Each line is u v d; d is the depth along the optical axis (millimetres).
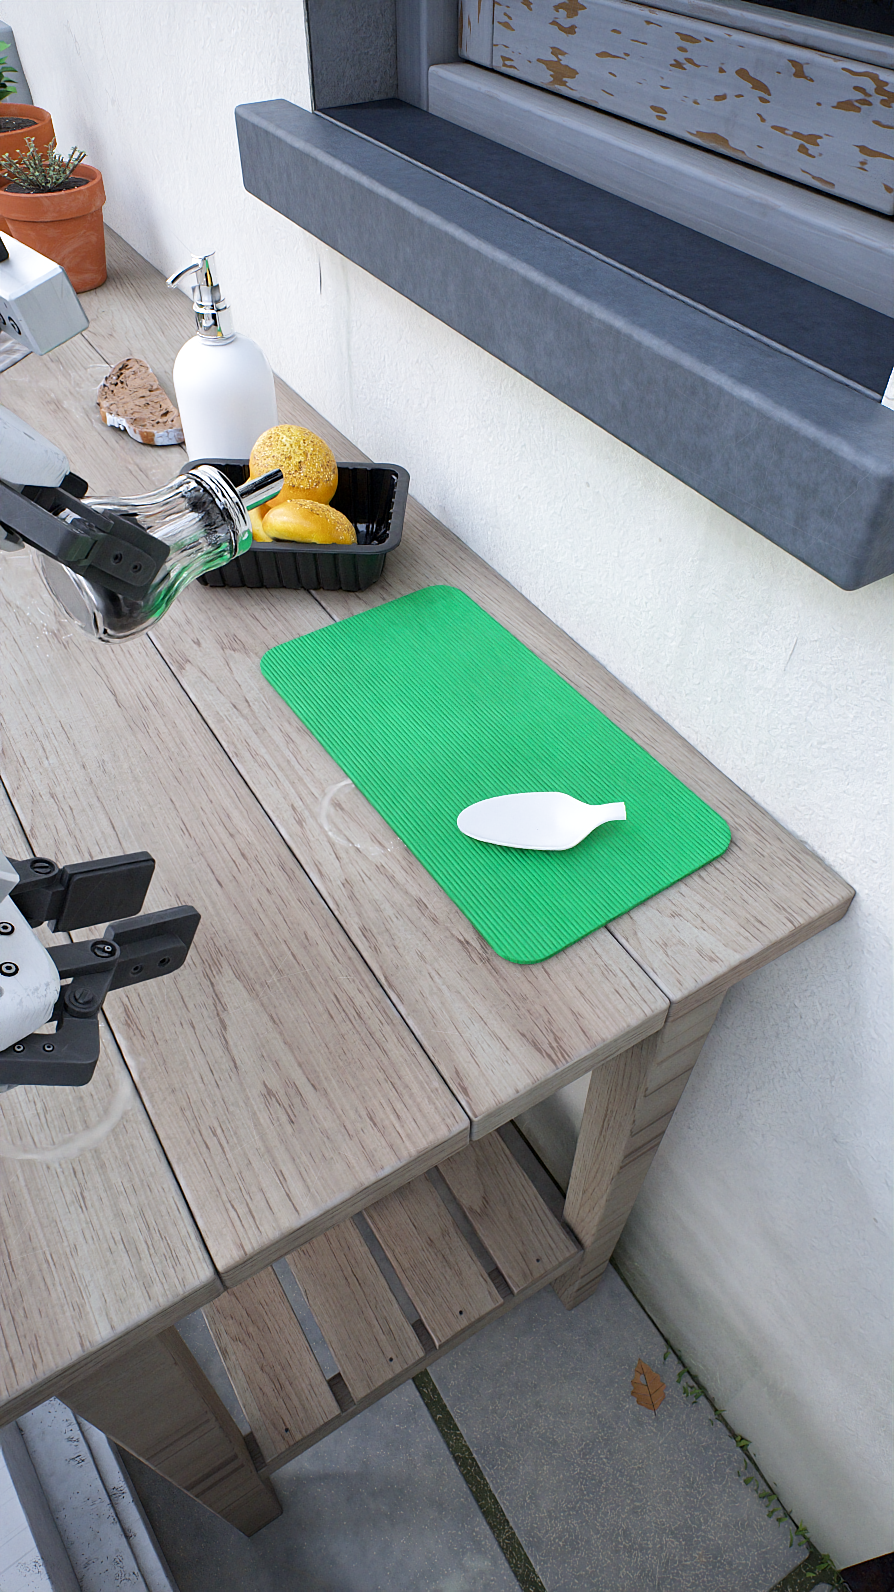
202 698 722
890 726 537
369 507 859
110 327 1161
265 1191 481
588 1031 539
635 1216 1136
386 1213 1071
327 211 754
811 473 459
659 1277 1147
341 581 794
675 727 702
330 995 554
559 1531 1078
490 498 795
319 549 756
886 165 531
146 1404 617
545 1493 1101
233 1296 1015
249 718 708
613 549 685
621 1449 1129
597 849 621
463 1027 541
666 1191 1037
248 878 610
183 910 396
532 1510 1090
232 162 967
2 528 406
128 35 1066
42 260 375
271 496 553
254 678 737
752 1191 872
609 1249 1101
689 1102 913
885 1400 823
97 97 1237
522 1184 1093
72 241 1179
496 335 629
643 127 670
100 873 396
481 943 578
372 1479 1109
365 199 700
